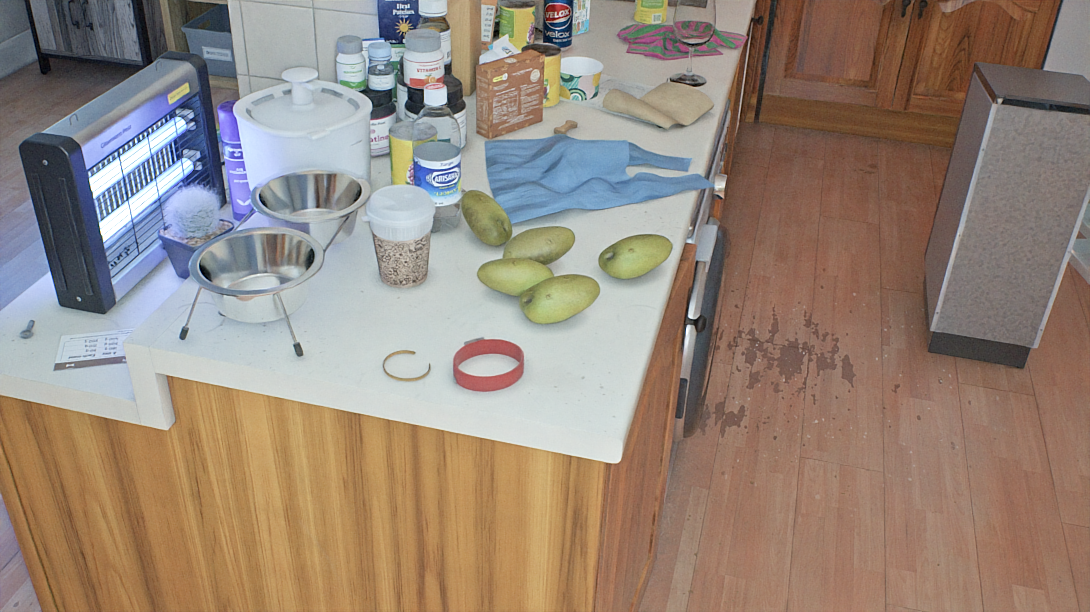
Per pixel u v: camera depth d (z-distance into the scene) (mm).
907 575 2248
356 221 1615
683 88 2012
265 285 1404
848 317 3082
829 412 2708
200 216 1579
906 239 3485
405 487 1371
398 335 1365
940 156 4043
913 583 2229
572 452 1238
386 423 1319
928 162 3992
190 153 1767
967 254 2737
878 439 2623
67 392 1415
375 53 1733
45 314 1553
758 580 2226
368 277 1481
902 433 2645
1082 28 3695
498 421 1242
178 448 1447
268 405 1356
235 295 1274
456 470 1331
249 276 1418
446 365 1314
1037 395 2792
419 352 1335
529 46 1995
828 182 3822
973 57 3847
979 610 2171
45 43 4393
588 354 1342
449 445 1311
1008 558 2296
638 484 1614
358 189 1531
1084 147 2514
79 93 4317
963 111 2931
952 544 2328
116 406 1404
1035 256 2691
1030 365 2906
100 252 1516
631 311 1428
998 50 3811
